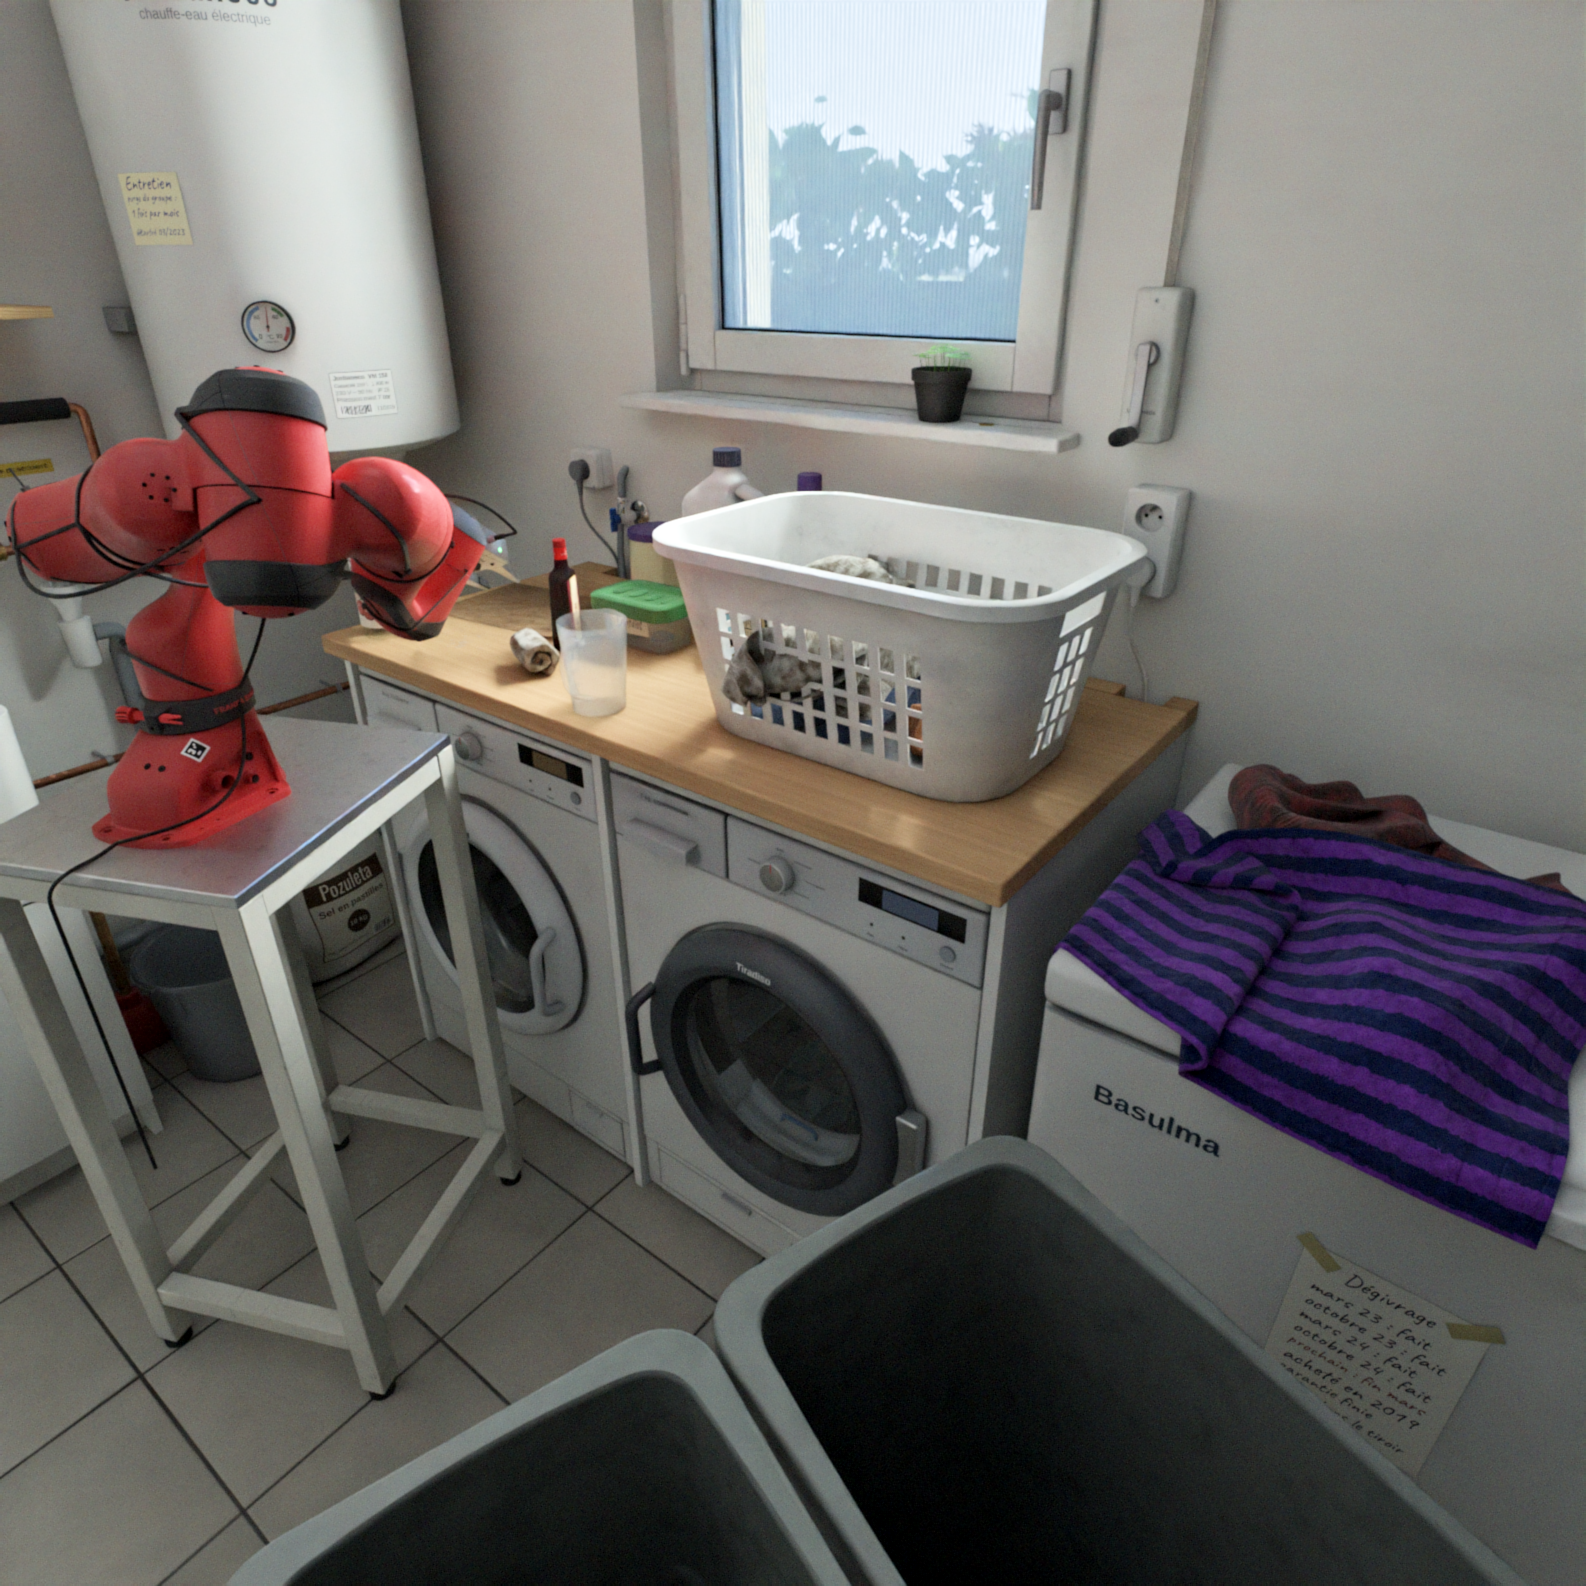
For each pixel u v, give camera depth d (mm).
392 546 984
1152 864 1127
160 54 1517
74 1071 1306
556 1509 614
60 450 1927
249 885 1092
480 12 1810
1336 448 1248
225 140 1572
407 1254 1528
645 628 1623
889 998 1256
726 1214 1687
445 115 1952
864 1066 1269
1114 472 1423
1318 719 1376
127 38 1513
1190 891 1087
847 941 1265
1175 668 1471
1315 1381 980
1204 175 1229
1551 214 1054
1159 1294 663
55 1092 1308
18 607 1942
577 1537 634
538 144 1839
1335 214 1164
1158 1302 665
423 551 1036
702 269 1776
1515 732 1241
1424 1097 811
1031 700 1125
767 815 1212
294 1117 1215
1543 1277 808
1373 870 1013
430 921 1874
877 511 1464
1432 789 1321
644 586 1700
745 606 1222
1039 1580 873
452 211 2035
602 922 1591
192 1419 1447
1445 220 1107
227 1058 2006
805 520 1503
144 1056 2110
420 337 1863
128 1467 1389
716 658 1302
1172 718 1410
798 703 1315
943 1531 921
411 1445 1414
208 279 1654
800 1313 678
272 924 1649
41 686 2008
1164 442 1368
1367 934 939
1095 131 1283
